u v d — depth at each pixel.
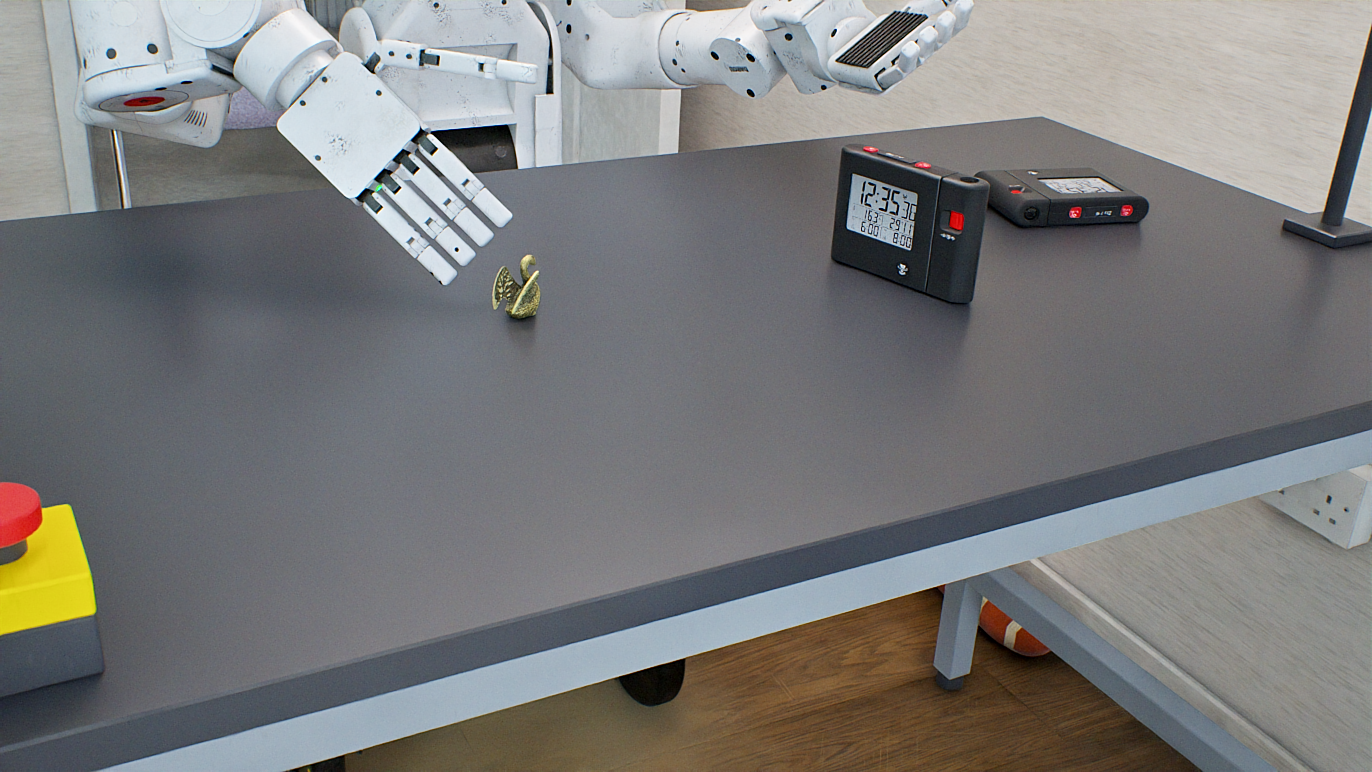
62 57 3.054
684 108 2.956
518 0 1.482
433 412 0.901
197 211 1.227
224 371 0.940
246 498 0.793
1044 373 1.005
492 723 1.869
